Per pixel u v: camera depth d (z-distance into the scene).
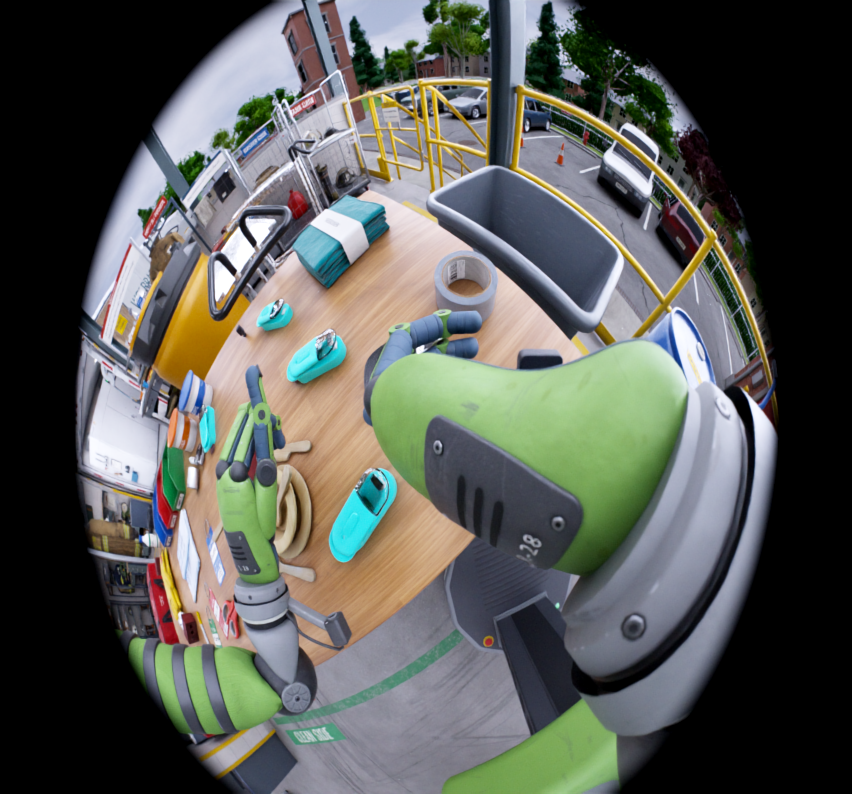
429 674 0.811
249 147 0.971
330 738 0.641
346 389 0.330
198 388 0.353
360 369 0.335
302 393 0.344
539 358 0.051
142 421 1.512
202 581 0.268
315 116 1.294
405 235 0.415
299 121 1.212
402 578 0.246
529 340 0.306
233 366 0.415
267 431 0.143
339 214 0.396
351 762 0.552
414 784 0.459
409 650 0.870
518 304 0.326
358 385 0.328
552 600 0.637
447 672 0.804
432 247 0.391
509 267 0.624
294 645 0.118
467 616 0.685
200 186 0.756
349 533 0.238
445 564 0.245
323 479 0.297
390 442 0.068
